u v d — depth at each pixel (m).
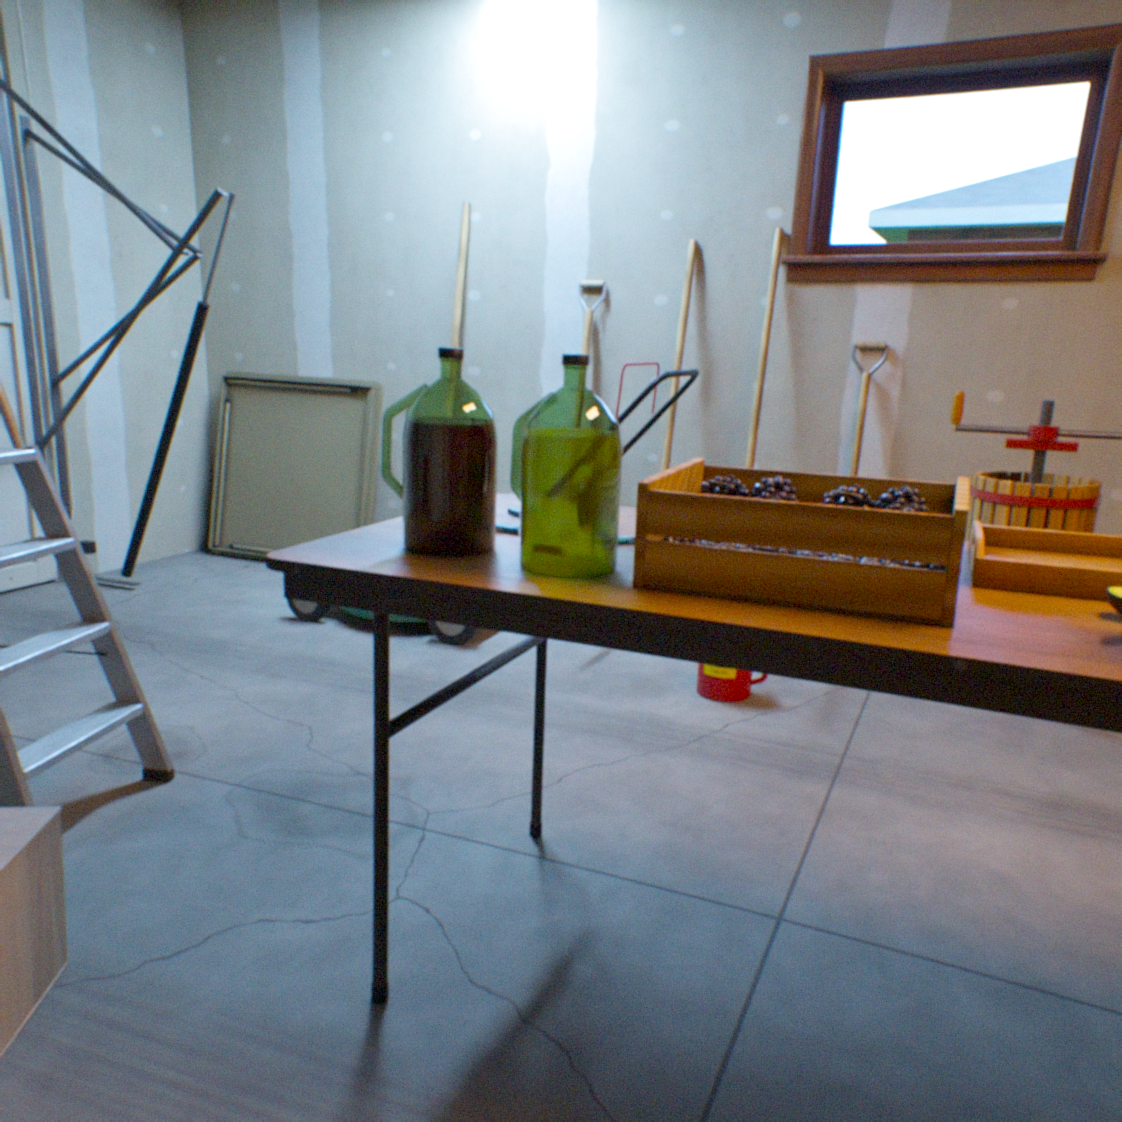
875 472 3.744
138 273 4.417
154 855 2.131
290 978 1.749
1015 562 1.471
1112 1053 1.666
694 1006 1.709
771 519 1.329
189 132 4.598
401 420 4.482
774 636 1.241
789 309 3.748
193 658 3.347
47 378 4.073
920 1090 1.556
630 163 3.871
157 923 1.899
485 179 4.109
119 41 4.231
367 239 4.369
